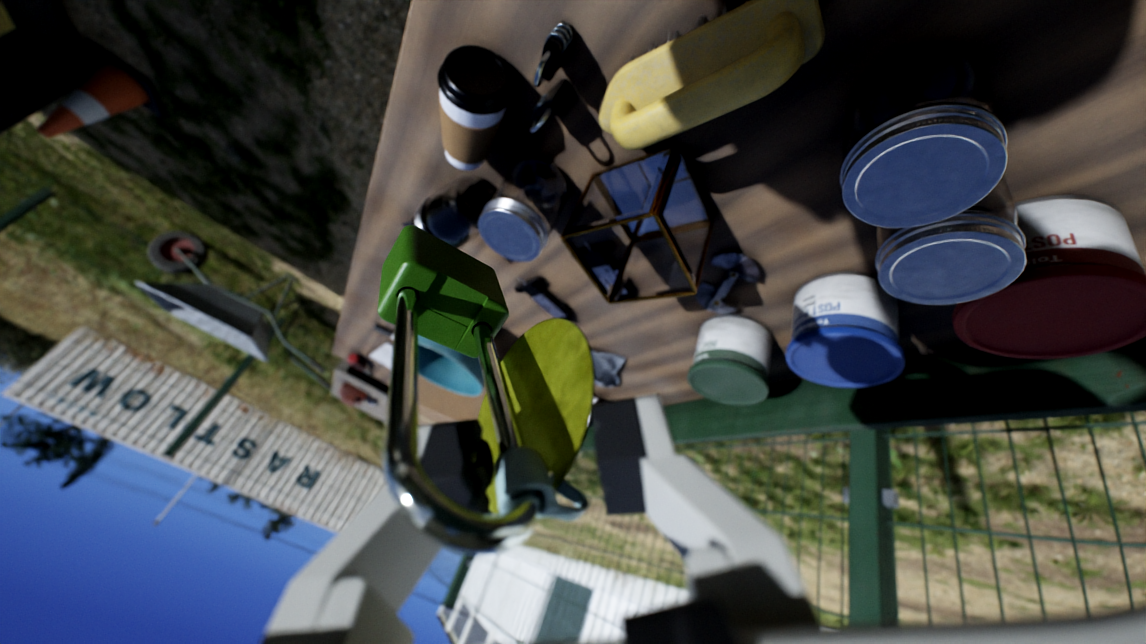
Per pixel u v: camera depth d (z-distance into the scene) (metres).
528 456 0.088
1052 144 0.292
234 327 3.186
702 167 0.398
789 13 0.254
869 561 0.880
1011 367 0.415
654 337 0.657
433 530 0.065
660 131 0.297
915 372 0.482
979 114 0.228
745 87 0.254
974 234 0.265
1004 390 0.409
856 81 0.302
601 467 0.078
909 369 0.489
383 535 0.075
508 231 0.434
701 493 0.067
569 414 0.099
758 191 0.397
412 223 0.628
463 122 0.382
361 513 0.077
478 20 0.366
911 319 0.450
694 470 0.071
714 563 0.058
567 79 0.379
